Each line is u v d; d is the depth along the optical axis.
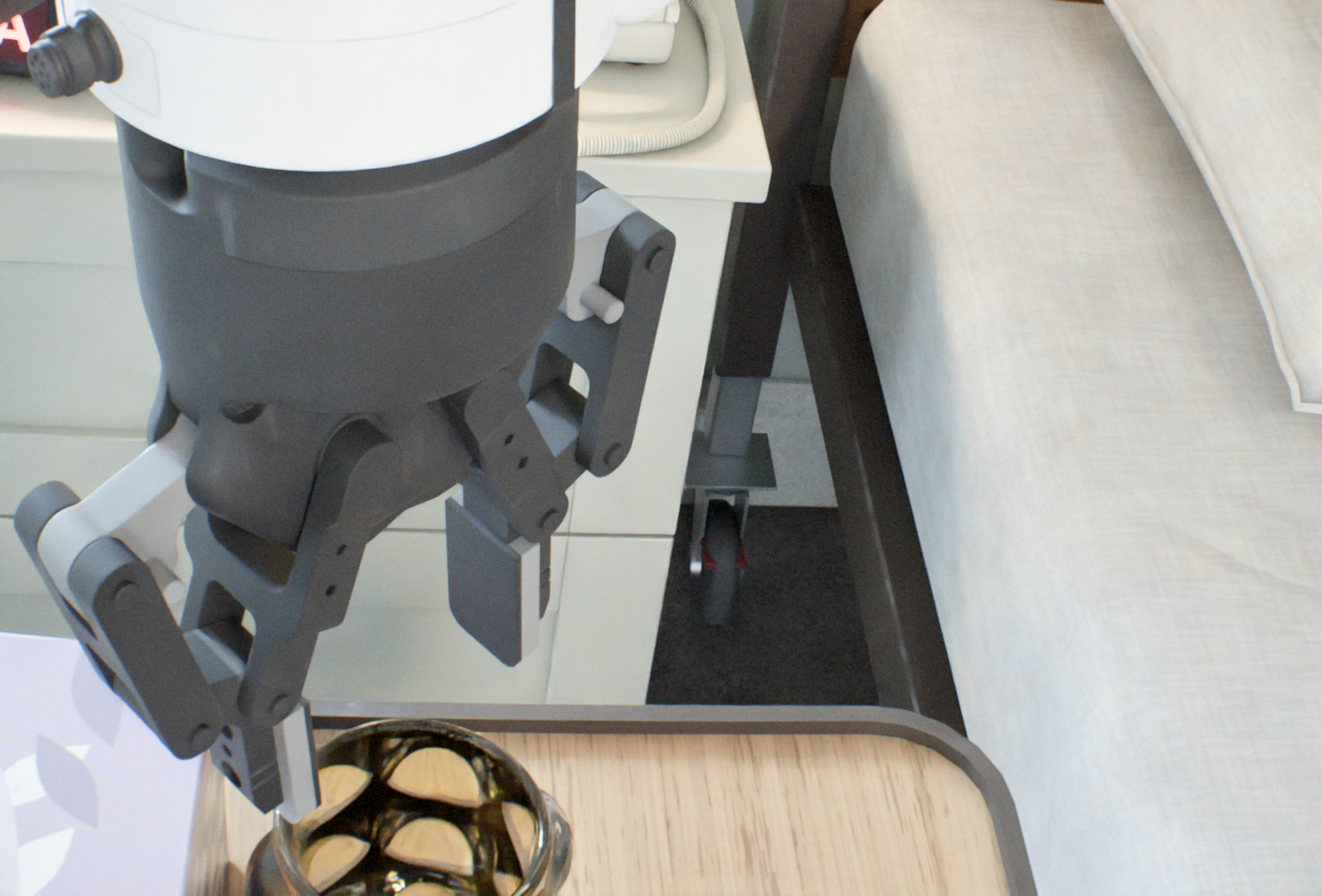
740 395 1.599
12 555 1.169
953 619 1.088
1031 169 1.200
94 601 0.342
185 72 0.291
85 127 0.993
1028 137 1.228
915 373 1.180
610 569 1.229
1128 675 0.917
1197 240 1.171
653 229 0.413
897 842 0.615
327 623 0.388
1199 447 1.038
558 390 0.447
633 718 0.629
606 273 0.418
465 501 0.445
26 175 1.011
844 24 1.409
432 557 1.207
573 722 0.626
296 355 0.332
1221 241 1.173
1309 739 0.901
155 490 0.354
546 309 0.354
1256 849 0.847
